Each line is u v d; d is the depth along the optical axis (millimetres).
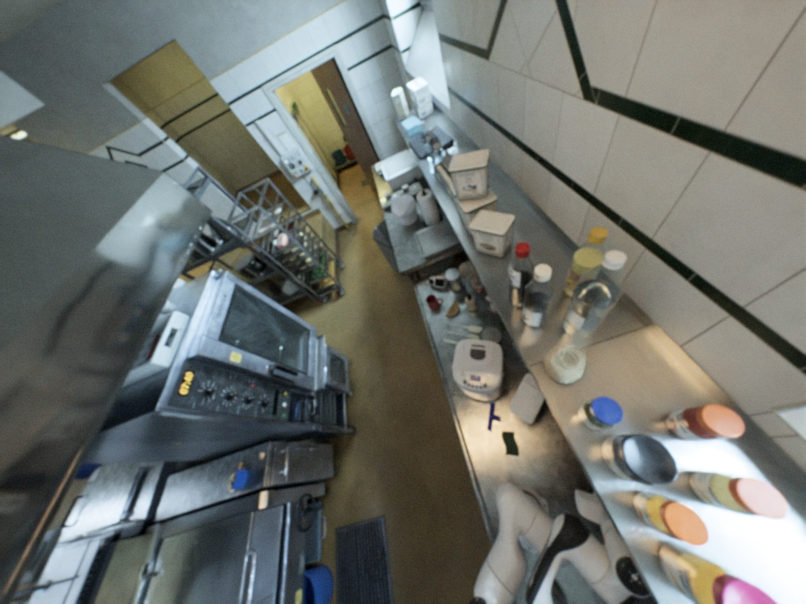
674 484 505
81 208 767
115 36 2298
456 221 1156
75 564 1665
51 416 528
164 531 1596
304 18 2471
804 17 270
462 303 1793
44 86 2431
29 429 498
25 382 514
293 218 3008
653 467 445
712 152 393
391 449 2232
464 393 1455
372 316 3152
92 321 643
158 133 2924
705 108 379
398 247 2153
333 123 5447
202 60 2533
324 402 2310
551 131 741
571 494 1084
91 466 2870
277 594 1592
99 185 846
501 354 1217
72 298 625
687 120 407
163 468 1880
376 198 4701
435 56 1901
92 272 680
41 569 2629
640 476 444
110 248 739
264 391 1548
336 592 1827
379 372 2690
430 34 2028
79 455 543
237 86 2734
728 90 348
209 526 1520
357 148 4051
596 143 600
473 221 911
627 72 468
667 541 470
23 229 664
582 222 766
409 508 1956
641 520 494
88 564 1634
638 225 576
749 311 427
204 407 1189
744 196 375
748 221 382
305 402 1873
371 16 2558
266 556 1472
